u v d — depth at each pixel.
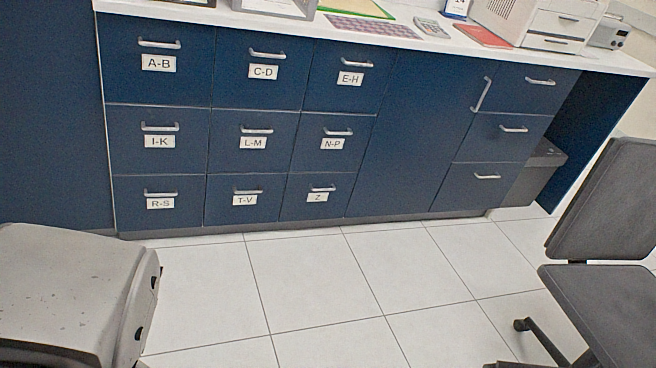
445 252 2.034
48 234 0.201
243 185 1.590
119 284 0.190
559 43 1.688
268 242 1.809
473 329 1.708
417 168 1.849
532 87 1.765
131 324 0.193
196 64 1.244
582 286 1.323
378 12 1.542
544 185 2.439
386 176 1.817
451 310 1.759
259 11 1.235
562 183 2.430
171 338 1.378
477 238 2.178
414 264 1.919
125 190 1.435
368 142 1.665
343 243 1.914
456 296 1.827
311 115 1.491
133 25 1.123
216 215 1.640
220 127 1.403
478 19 1.815
